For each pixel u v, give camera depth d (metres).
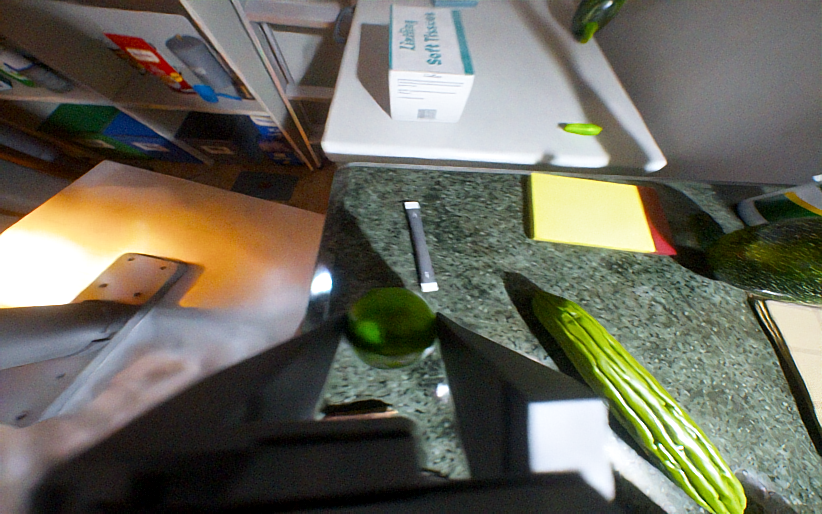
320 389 0.077
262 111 0.823
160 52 0.789
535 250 0.166
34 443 0.153
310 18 0.600
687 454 0.095
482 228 0.170
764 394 0.138
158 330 0.186
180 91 0.815
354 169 0.184
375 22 0.391
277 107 0.869
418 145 0.279
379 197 0.174
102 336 0.170
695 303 0.159
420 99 0.261
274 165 1.243
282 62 0.762
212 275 0.207
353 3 0.573
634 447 0.121
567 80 0.366
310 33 0.768
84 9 0.706
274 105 0.848
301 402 0.063
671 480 0.110
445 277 0.152
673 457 0.098
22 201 0.627
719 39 0.299
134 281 0.191
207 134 1.141
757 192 0.211
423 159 0.295
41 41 0.631
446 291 0.148
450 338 0.088
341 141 0.272
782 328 0.151
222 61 0.868
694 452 0.093
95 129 1.118
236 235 0.225
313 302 0.147
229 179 1.182
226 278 0.207
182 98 0.817
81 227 0.215
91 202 0.227
